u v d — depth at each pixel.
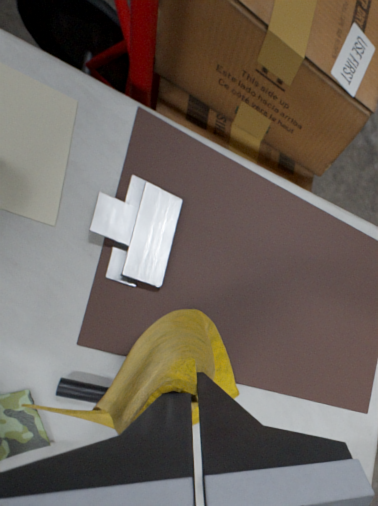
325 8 0.465
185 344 0.151
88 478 0.074
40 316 0.297
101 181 0.317
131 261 0.318
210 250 0.362
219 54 0.470
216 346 0.352
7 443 0.282
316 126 0.545
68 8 0.728
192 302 0.354
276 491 0.078
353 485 0.084
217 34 0.447
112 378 0.323
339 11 0.476
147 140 0.332
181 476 0.079
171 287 0.344
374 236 0.469
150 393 0.113
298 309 0.413
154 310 0.337
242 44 0.452
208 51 0.470
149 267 0.326
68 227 0.305
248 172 0.380
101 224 0.305
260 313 0.390
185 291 0.351
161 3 0.428
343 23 0.479
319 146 0.581
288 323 0.407
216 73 0.496
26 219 0.292
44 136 0.296
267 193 0.391
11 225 0.287
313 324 0.423
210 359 0.178
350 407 0.452
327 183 1.267
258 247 0.387
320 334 0.428
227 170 0.369
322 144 0.576
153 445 0.086
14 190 0.287
